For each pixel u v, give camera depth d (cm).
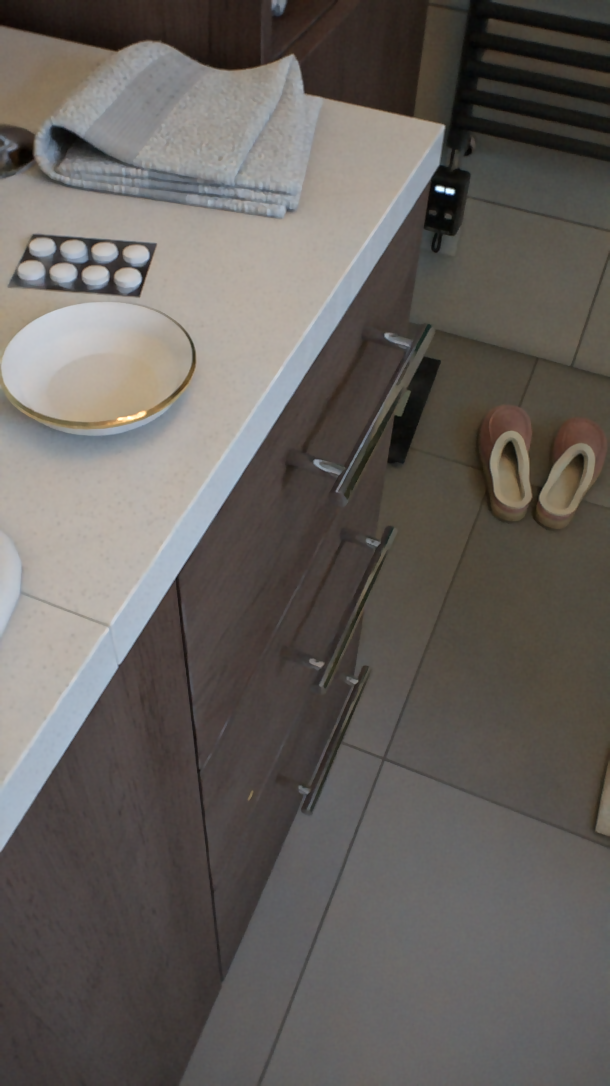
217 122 57.1
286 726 81.3
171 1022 74.8
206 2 65.3
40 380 43.2
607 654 137.9
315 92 74.0
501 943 110.4
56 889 39.5
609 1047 103.6
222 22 65.9
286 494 55.0
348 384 61.2
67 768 36.3
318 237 53.3
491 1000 106.3
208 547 44.2
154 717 44.7
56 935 41.4
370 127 62.2
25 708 32.9
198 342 46.6
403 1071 101.3
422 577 146.1
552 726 129.7
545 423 170.7
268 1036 103.1
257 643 60.4
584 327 174.2
